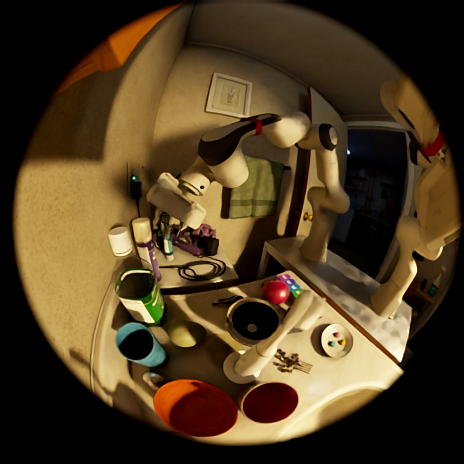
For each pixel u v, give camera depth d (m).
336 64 0.246
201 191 0.358
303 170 0.942
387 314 0.168
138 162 0.379
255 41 0.270
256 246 1.005
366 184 2.276
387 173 1.605
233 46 0.337
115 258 0.222
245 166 0.329
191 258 0.504
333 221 1.236
